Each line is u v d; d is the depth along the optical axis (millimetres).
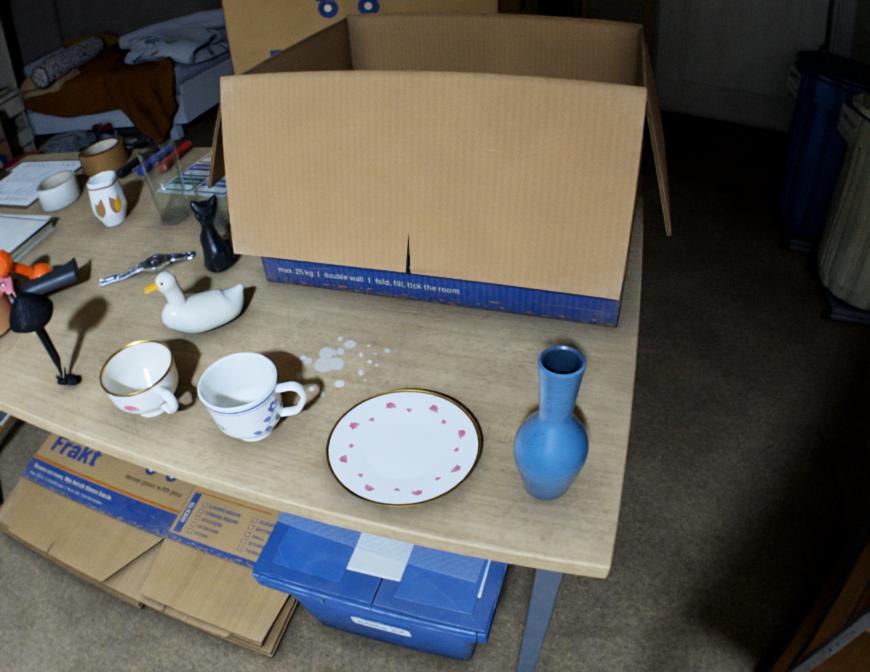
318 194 653
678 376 1675
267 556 964
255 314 761
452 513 529
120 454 601
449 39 864
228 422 559
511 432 599
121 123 3327
